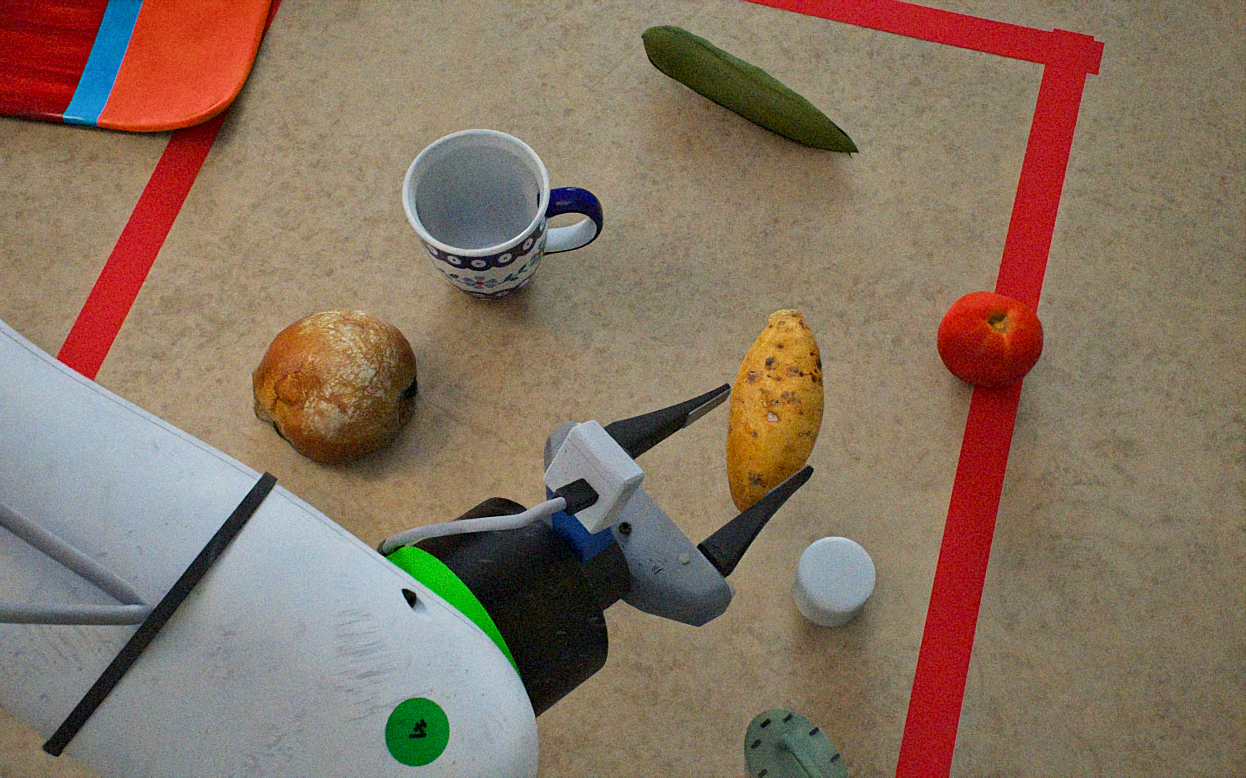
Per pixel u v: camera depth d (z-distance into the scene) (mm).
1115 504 820
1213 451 834
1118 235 897
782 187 915
